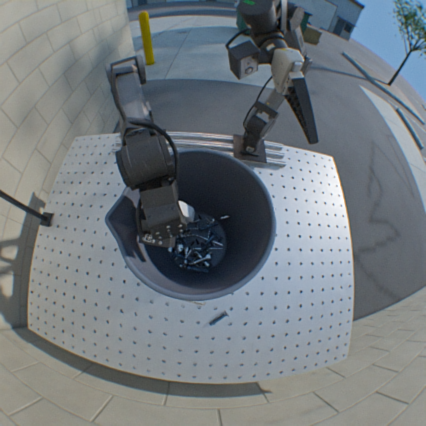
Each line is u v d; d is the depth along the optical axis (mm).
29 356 365
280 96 492
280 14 164
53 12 334
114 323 468
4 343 315
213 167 412
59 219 575
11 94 431
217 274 451
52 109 827
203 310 506
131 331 464
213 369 435
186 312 501
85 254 539
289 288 538
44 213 566
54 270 504
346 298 523
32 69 496
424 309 653
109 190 629
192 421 326
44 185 917
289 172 699
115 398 374
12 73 363
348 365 522
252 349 463
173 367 431
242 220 469
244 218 456
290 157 729
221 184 456
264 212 355
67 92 918
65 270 510
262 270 558
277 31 195
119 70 247
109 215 313
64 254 530
